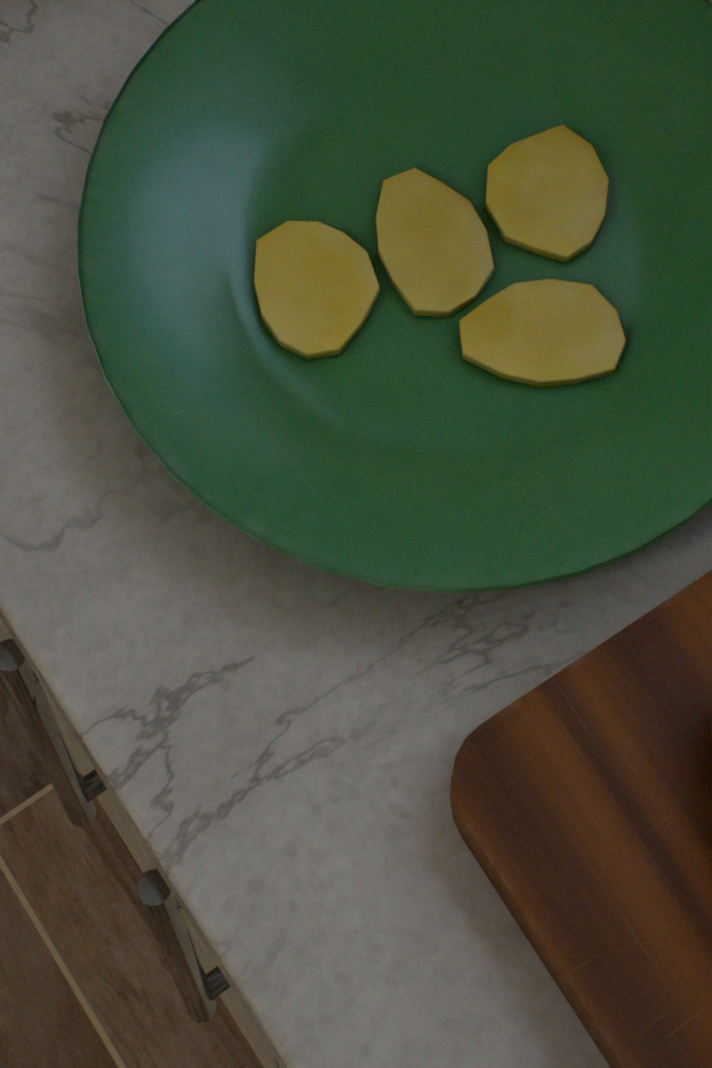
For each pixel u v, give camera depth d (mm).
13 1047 1452
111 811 1340
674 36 675
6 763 1542
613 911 555
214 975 769
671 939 551
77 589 615
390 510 606
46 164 681
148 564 618
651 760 572
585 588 612
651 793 568
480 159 672
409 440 627
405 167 671
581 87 680
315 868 578
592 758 573
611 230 659
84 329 653
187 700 600
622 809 567
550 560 594
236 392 626
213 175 663
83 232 644
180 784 589
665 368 631
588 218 656
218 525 623
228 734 595
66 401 643
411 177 664
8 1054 1450
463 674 601
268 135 674
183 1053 1448
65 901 1496
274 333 641
